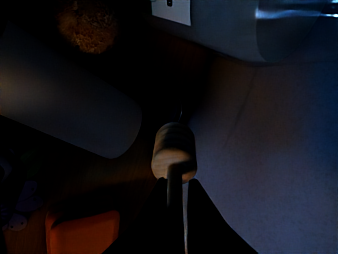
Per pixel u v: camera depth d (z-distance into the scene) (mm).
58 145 225
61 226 230
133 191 293
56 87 156
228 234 62
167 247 82
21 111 153
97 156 250
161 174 122
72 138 180
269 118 217
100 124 180
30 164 216
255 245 216
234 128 244
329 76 183
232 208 237
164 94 254
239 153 237
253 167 224
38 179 229
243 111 238
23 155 208
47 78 153
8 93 143
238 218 231
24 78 144
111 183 273
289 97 205
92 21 165
